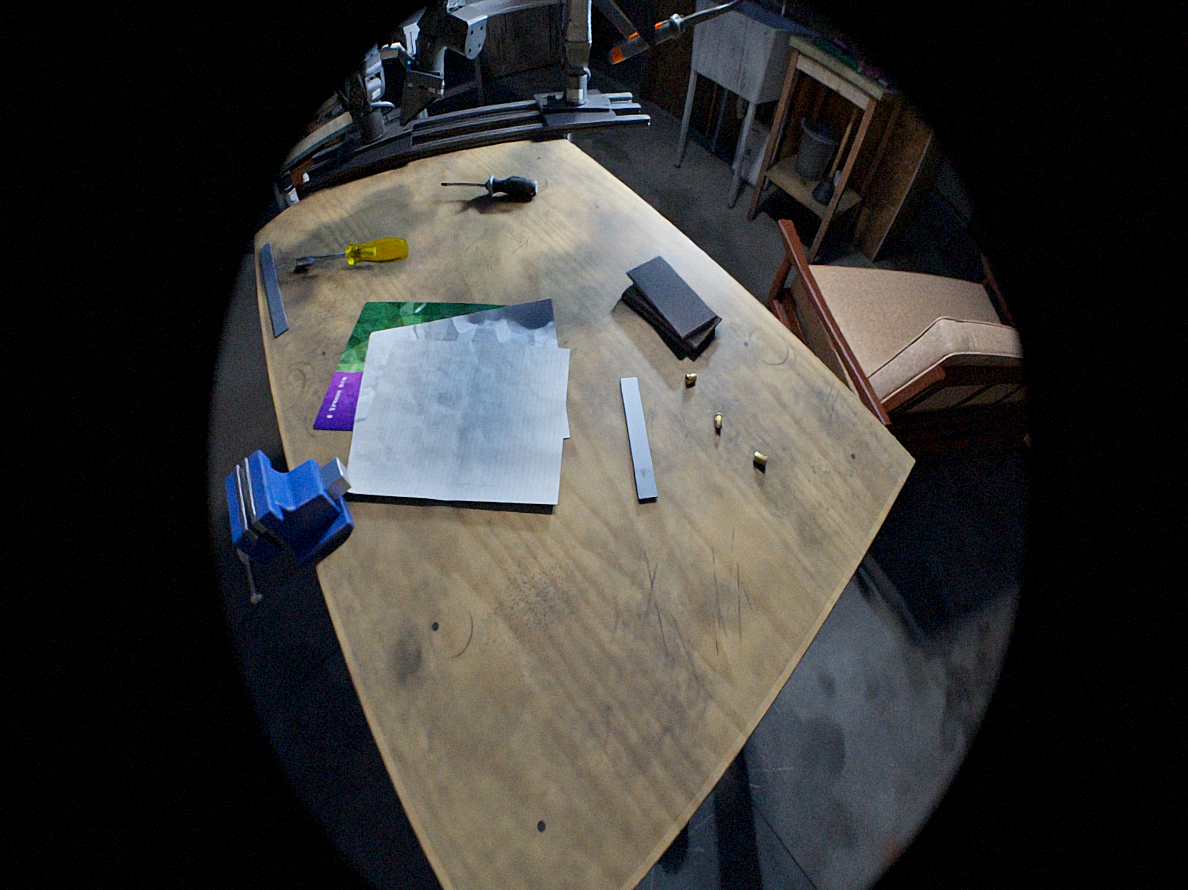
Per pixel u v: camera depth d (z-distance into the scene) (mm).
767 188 2439
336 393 490
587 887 295
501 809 316
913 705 1117
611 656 382
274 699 957
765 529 458
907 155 1752
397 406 487
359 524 416
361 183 731
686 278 653
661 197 2264
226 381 1432
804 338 1340
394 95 2856
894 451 531
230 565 1100
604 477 470
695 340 567
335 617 369
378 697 343
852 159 1619
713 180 2432
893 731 1081
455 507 436
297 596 1102
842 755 1048
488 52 2823
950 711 1107
